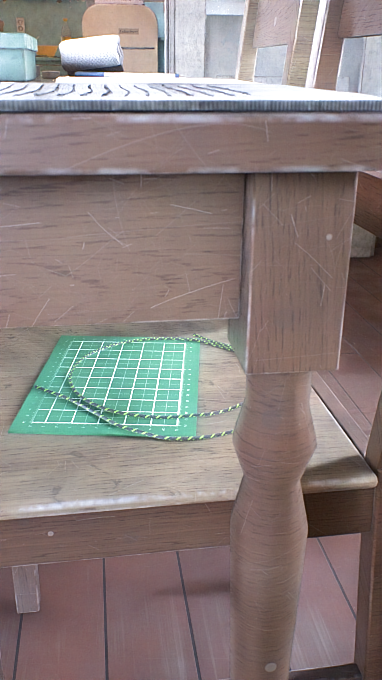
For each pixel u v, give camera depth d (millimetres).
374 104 319
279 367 410
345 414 688
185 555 1132
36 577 991
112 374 739
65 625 989
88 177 370
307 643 961
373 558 609
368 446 591
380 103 319
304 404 438
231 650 532
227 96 356
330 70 777
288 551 470
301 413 438
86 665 923
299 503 470
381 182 644
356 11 712
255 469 449
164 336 850
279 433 435
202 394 701
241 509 474
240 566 486
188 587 1063
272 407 432
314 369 414
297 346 406
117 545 565
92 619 1000
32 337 844
